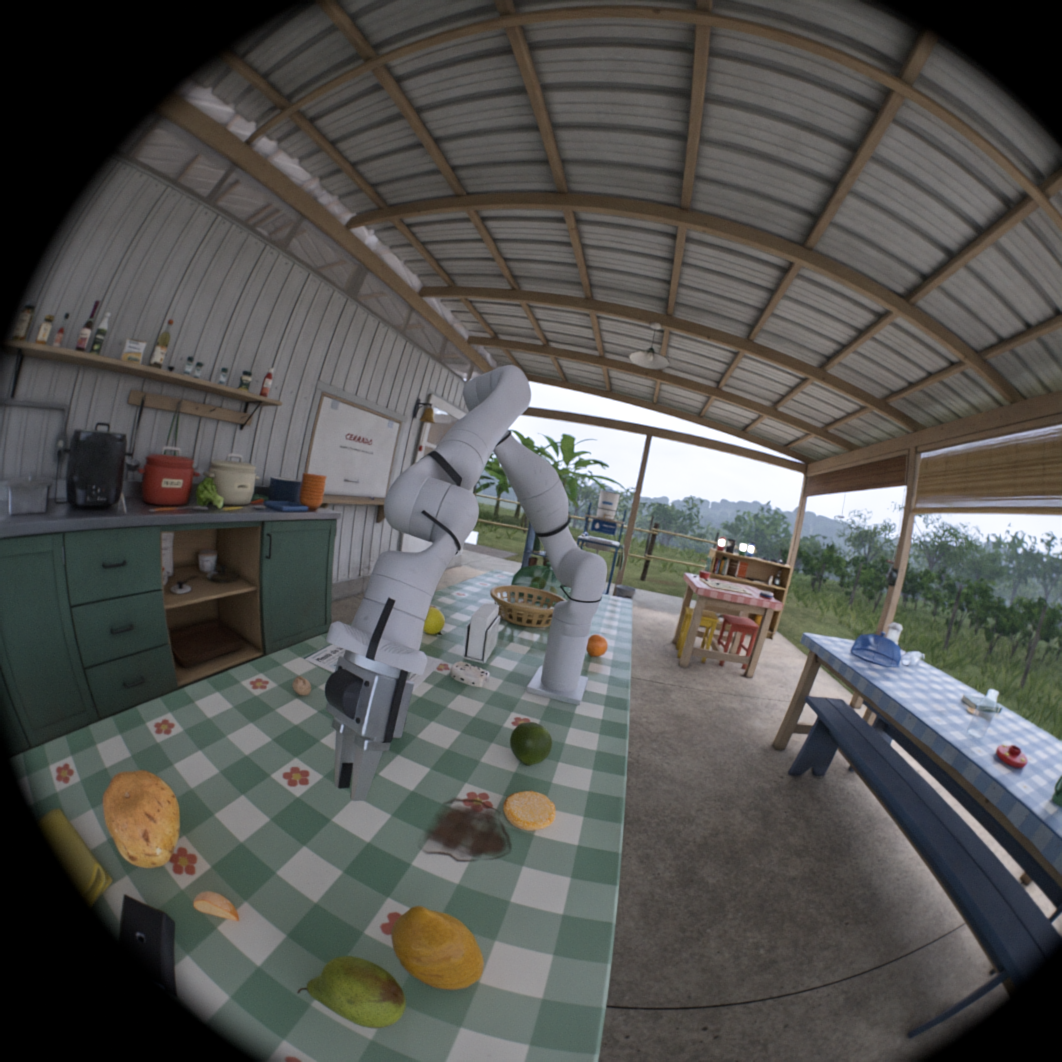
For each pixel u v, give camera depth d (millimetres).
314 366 1871
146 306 476
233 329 1112
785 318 1979
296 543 1584
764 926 618
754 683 2841
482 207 1387
